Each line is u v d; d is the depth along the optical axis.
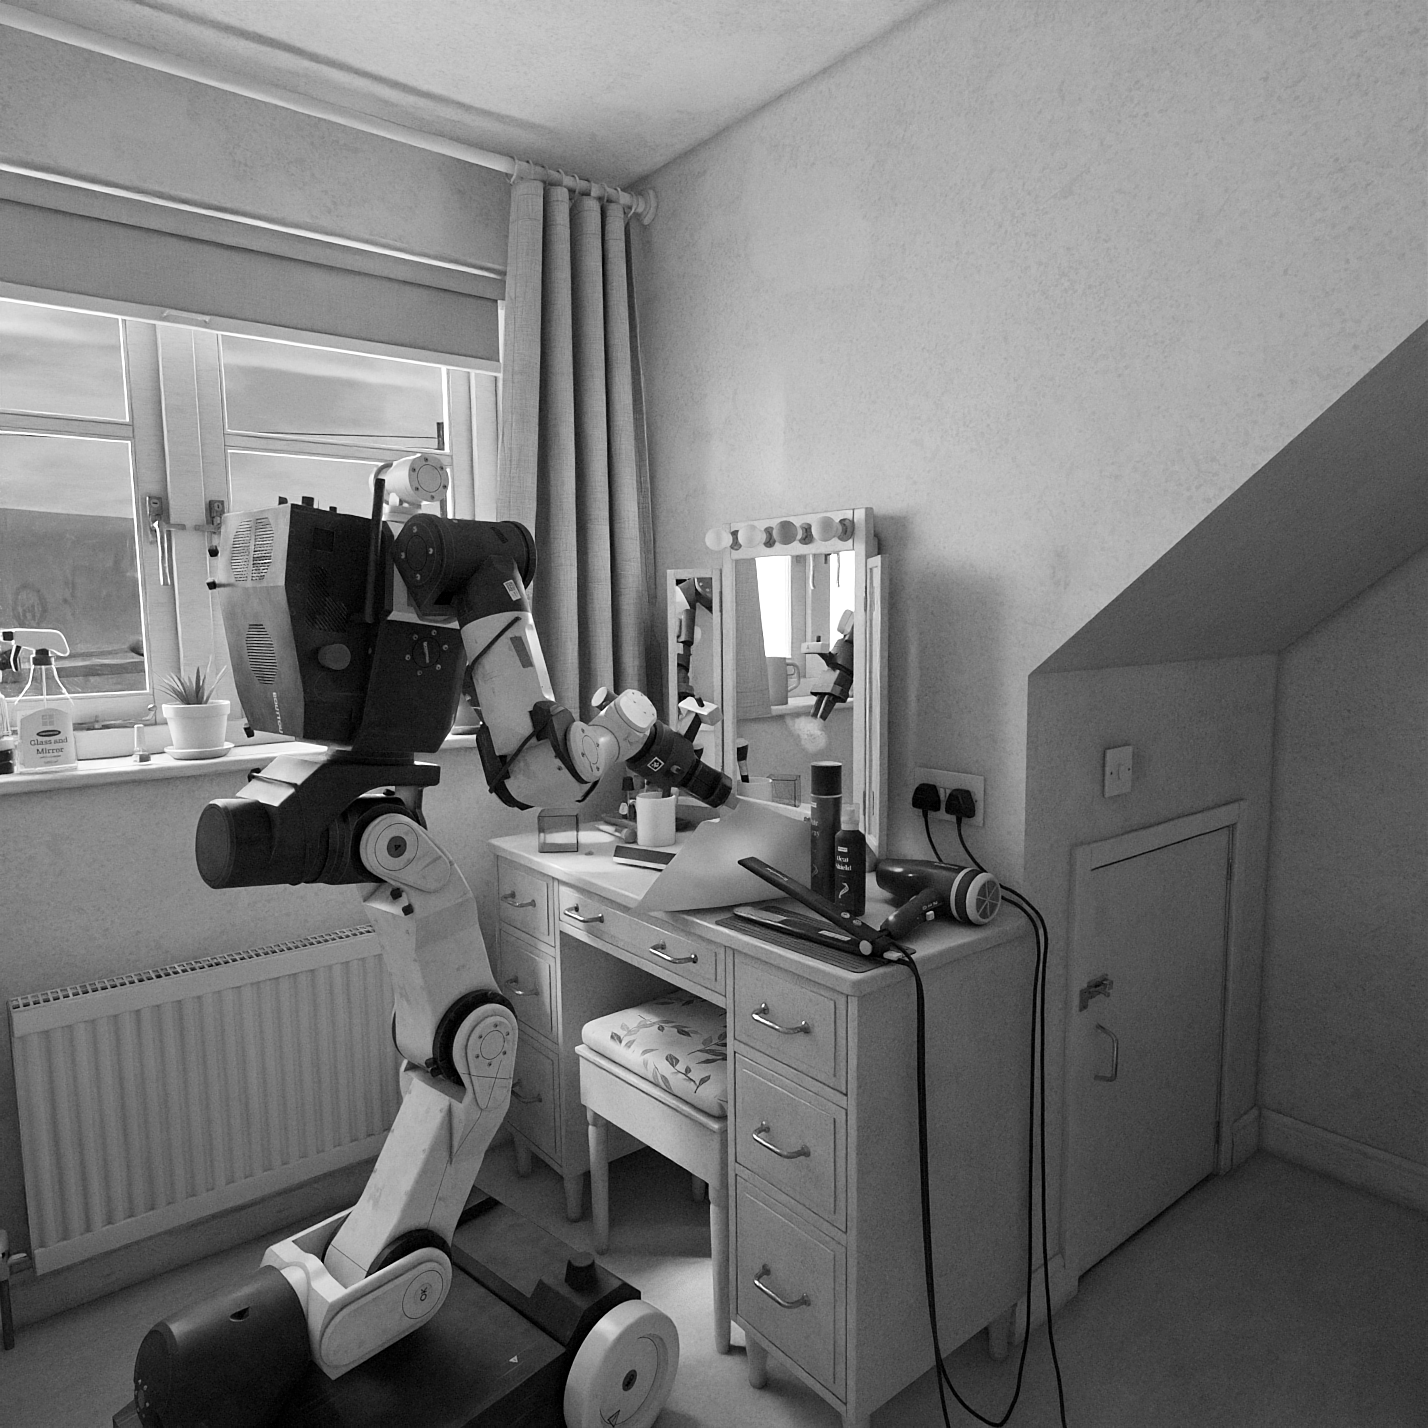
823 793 1.604
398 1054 2.065
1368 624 2.031
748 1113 1.507
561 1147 1.996
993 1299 1.577
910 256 1.685
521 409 2.034
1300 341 1.233
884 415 1.756
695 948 1.580
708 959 1.555
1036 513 1.537
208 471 1.992
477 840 2.245
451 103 1.908
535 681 1.203
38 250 1.709
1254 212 1.262
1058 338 1.485
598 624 2.175
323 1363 1.308
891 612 1.779
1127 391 1.409
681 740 1.528
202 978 1.809
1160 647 1.752
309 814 1.271
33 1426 1.532
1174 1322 1.726
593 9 1.615
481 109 1.932
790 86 1.860
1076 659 1.609
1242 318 1.283
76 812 1.751
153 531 1.935
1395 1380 1.591
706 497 2.159
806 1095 1.406
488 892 2.273
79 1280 1.798
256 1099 1.886
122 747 1.910
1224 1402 1.551
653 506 2.313
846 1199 1.362
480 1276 1.594
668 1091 1.710
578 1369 1.425
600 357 2.119
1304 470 1.351
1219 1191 2.109
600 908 1.796
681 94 1.885
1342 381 1.201
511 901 1.997
